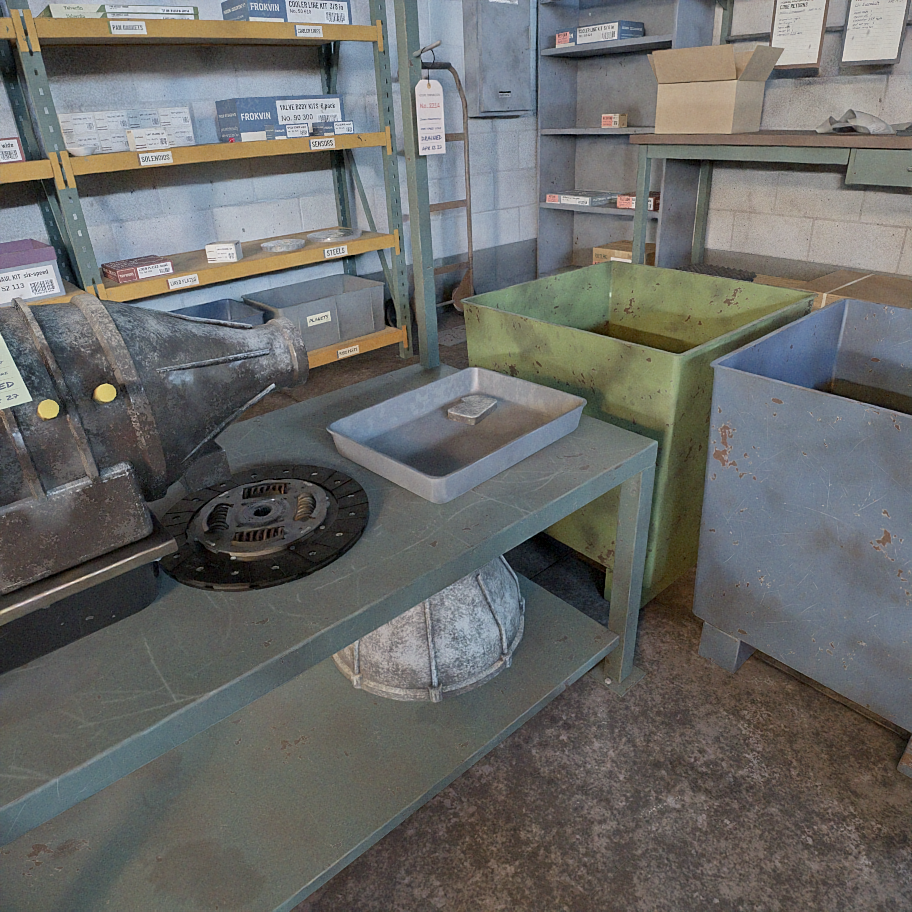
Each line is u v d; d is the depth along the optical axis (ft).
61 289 6.583
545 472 3.110
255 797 3.040
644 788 3.425
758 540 3.582
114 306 2.230
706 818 3.252
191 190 8.374
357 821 2.916
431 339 4.379
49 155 6.004
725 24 9.644
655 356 3.656
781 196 10.077
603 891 2.963
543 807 3.360
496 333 4.619
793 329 3.954
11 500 1.910
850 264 9.650
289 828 2.896
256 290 9.425
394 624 3.457
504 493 2.957
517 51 10.598
